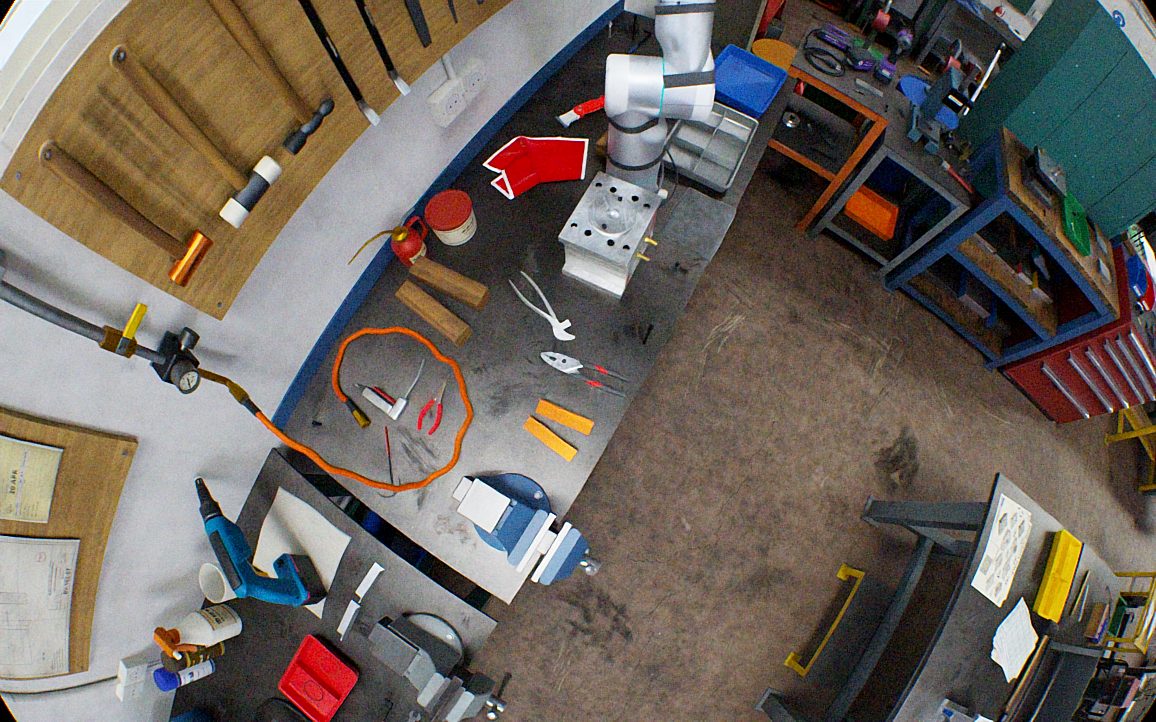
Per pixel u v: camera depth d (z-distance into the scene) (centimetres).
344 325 99.9
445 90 83.2
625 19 129.6
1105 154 76.0
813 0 264.3
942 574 154.6
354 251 90.7
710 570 162.2
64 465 35.4
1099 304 96.2
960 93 98.7
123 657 51.0
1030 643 73.5
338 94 58.1
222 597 74.2
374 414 94.8
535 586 161.9
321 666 78.4
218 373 67.6
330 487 110.6
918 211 179.4
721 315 189.5
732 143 112.4
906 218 192.5
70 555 36.2
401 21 58.9
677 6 57.6
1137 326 82.3
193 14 27.8
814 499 168.1
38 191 20.2
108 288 38.5
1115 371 105.1
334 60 49.1
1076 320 115.2
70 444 36.3
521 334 99.1
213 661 76.5
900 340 185.6
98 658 42.3
